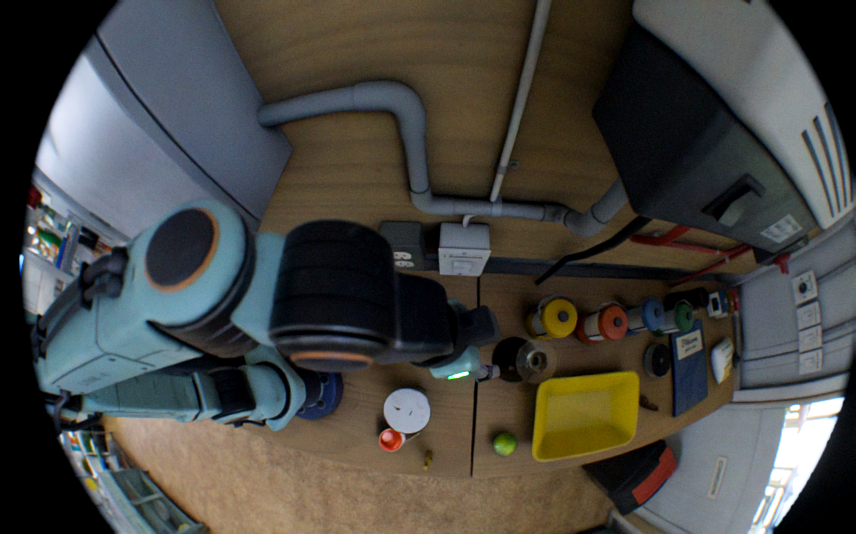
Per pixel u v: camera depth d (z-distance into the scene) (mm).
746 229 94
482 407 505
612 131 126
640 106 93
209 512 751
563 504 995
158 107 56
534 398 509
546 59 129
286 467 1080
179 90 66
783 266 157
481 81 156
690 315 428
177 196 115
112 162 54
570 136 197
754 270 426
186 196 118
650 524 566
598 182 252
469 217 337
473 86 162
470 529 966
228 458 1035
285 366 376
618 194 172
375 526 964
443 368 160
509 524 968
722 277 645
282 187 288
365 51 130
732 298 483
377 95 149
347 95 150
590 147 204
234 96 118
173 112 69
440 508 1033
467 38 122
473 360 158
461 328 144
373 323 71
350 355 70
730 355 430
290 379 356
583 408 490
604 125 134
